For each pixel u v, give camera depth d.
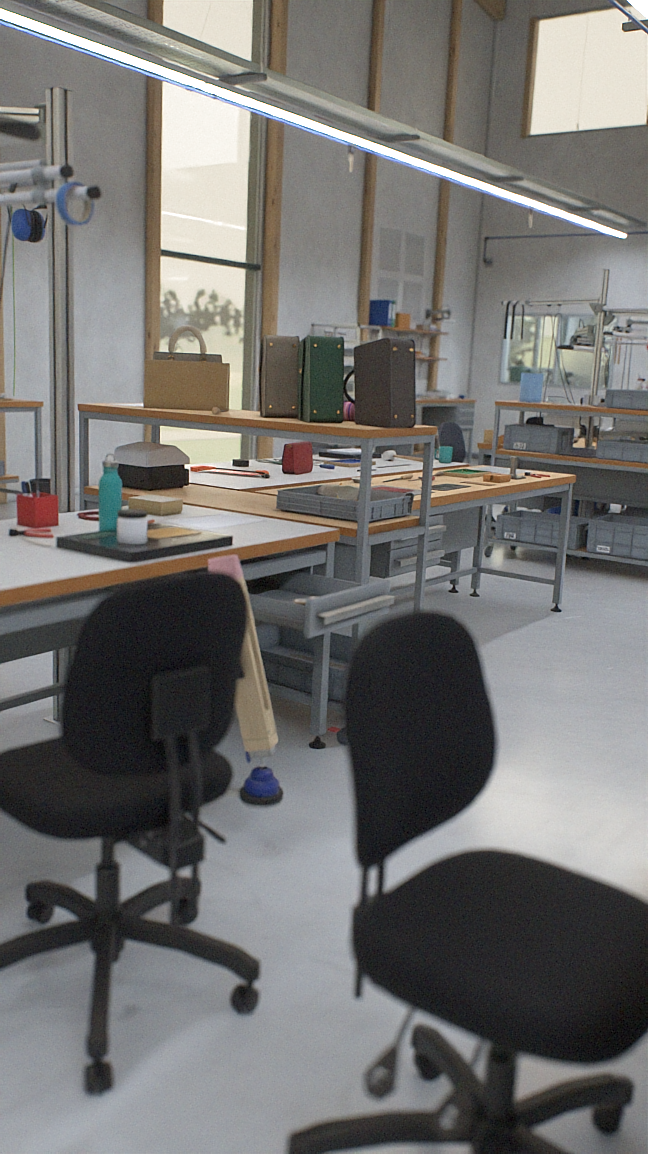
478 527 5.916
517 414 14.799
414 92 12.836
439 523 4.437
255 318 11.207
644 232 13.236
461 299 14.612
